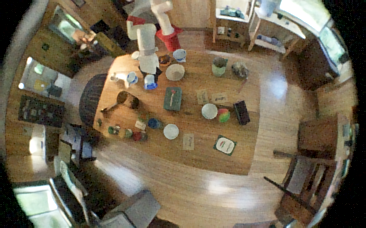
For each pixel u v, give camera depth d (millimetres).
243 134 488
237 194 962
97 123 731
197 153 530
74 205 858
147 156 1353
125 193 1312
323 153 444
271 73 1137
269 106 1082
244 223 780
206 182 1107
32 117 1136
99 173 1511
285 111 992
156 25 1628
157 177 1261
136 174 1337
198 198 1076
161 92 650
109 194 1376
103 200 1185
